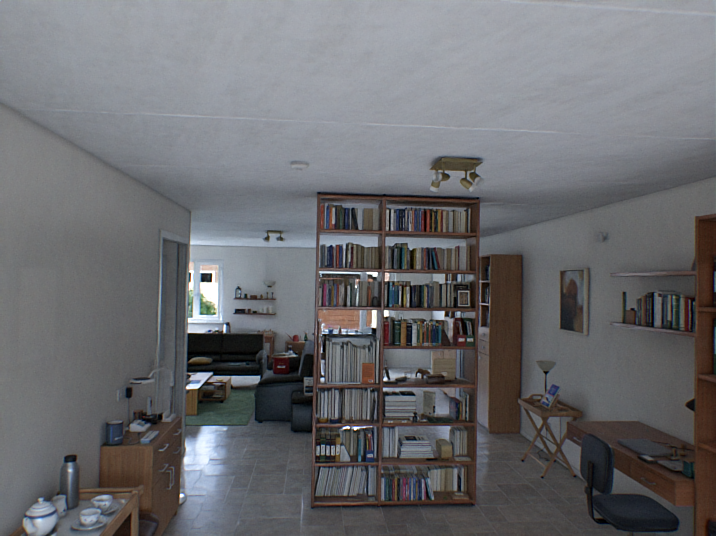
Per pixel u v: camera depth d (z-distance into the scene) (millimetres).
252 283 12210
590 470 3619
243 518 4409
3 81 2163
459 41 1732
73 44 1808
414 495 4701
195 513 4484
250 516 4446
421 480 4712
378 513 4549
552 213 5784
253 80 2103
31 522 2344
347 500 4668
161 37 1743
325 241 10366
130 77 2095
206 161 3556
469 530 4266
